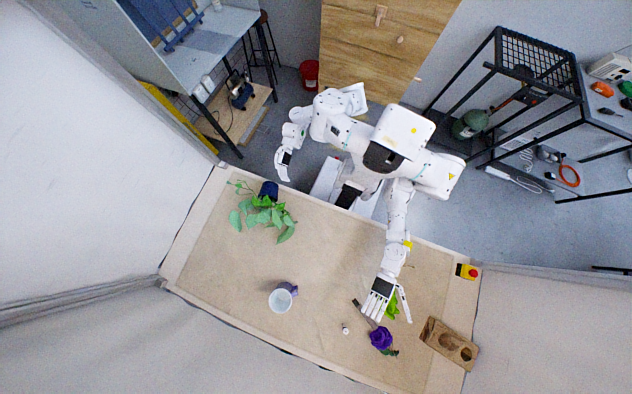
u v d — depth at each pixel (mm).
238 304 778
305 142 1826
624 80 966
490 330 664
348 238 862
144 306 622
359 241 858
